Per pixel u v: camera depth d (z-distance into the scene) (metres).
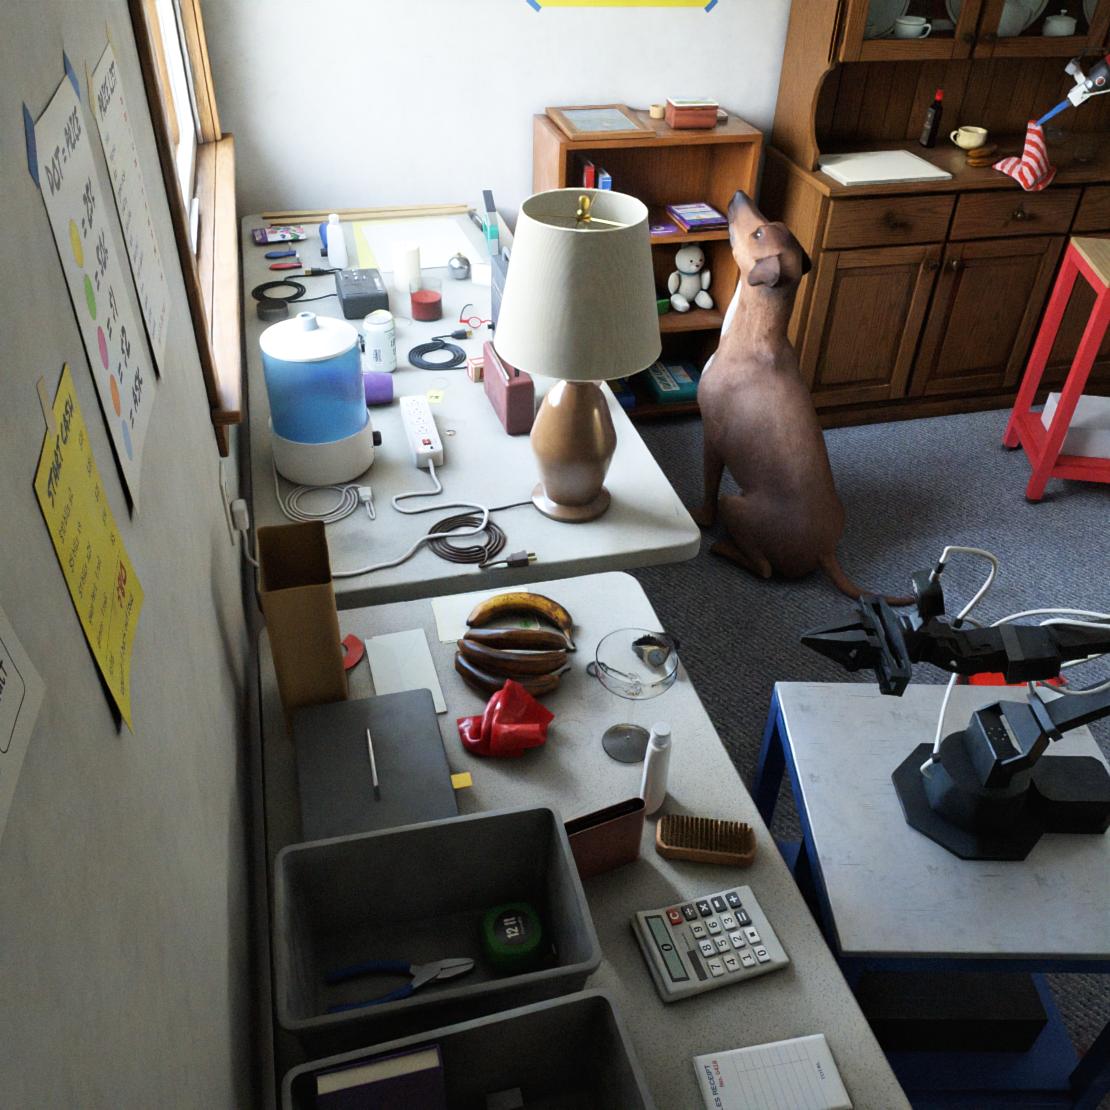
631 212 1.565
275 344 1.704
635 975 1.094
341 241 2.615
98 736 0.579
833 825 1.406
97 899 0.530
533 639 1.429
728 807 1.279
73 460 0.605
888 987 1.536
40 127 0.636
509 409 1.959
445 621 1.546
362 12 2.780
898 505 3.163
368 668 1.462
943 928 1.281
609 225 1.610
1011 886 1.334
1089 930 1.284
